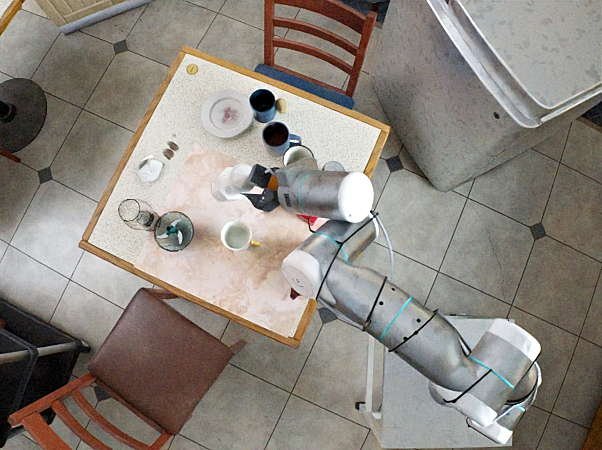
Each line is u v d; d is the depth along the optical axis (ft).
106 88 7.293
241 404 6.378
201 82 4.656
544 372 6.455
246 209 4.402
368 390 5.792
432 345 2.397
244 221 4.380
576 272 6.740
